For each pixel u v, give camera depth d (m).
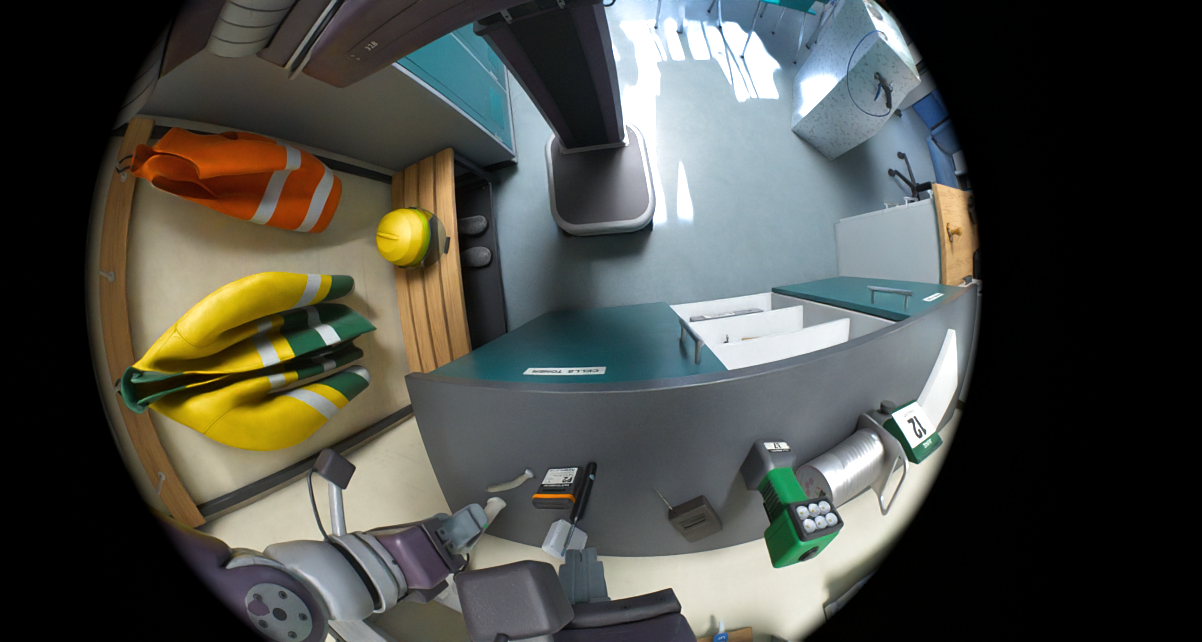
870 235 0.428
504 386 0.355
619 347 0.506
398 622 0.117
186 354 0.164
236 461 0.257
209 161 0.209
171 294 0.186
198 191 0.231
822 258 0.741
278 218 0.476
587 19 0.304
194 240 0.261
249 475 0.276
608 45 0.383
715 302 0.908
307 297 0.509
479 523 0.183
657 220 1.065
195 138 0.161
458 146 0.974
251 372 0.357
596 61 0.429
